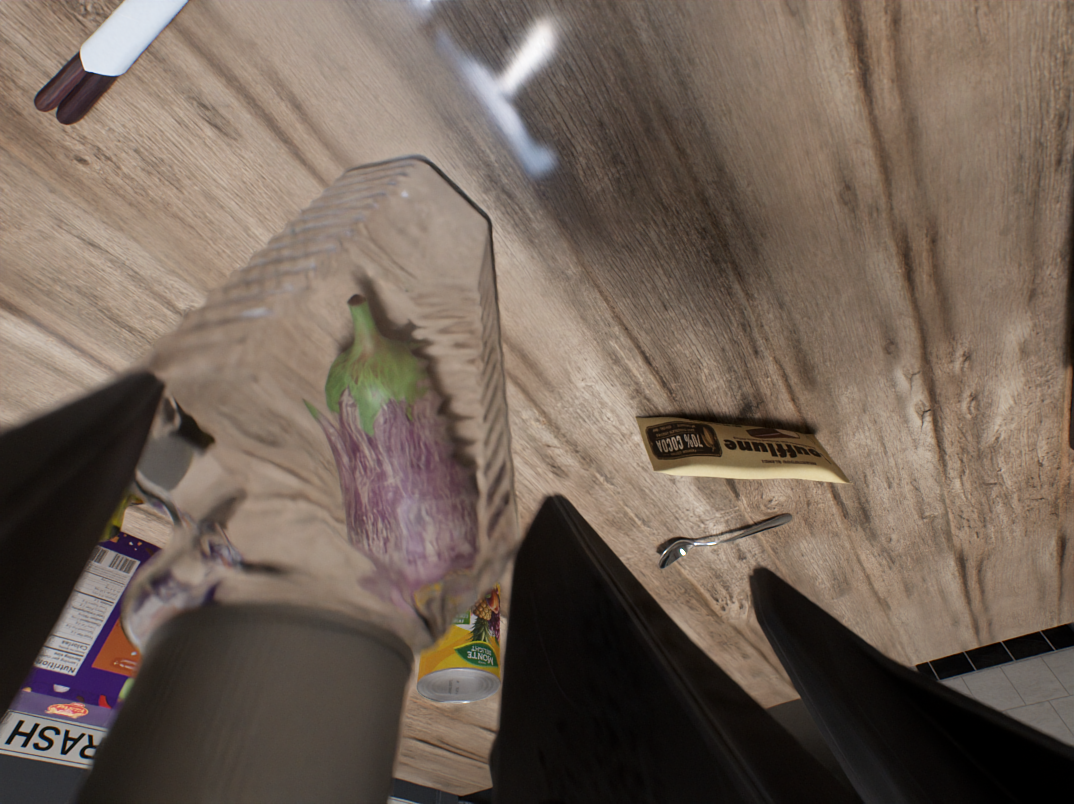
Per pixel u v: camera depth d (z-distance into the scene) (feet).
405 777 3.230
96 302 1.086
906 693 0.295
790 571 2.011
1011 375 1.433
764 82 0.922
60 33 0.806
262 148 0.926
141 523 1.535
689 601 2.095
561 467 1.525
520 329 1.213
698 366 1.325
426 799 3.703
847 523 1.832
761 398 1.413
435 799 3.767
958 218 1.120
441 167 0.971
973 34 0.903
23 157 0.909
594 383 1.333
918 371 1.396
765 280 1.180
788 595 0.283
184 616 0.173
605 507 1.661
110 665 1.382
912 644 2.553
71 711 1.328
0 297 1.064
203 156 0.927
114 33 0.790
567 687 0.204
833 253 1.150
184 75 0.850
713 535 1.811
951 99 0.966
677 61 0.891
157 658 0.169
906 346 1.337
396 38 0.839
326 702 0.165
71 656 1.331
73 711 1.329
